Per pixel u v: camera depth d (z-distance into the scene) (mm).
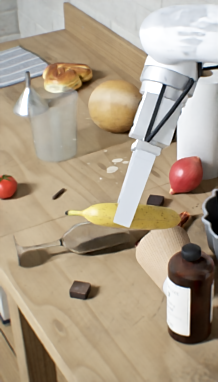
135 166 1033
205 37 977
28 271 1447
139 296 1379
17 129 1936
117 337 1289
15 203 1647
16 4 2959
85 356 1251
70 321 1325
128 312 1343
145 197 1656
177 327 1257
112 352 1258
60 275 1435
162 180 1713
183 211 1607
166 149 1831
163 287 1336
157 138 1039
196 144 1670
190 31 985
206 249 1494
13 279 1427
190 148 1681
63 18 2586
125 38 2207
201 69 1066
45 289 1401
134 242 1519
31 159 1806
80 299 1375
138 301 1367
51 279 1425
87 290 1373
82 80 2143
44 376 1732
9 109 2035
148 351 1258
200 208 1615
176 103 1034
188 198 1649
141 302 1365
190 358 1242
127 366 1230
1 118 1991
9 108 2040
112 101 1848
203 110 1626
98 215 1049
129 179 1036
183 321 1244
